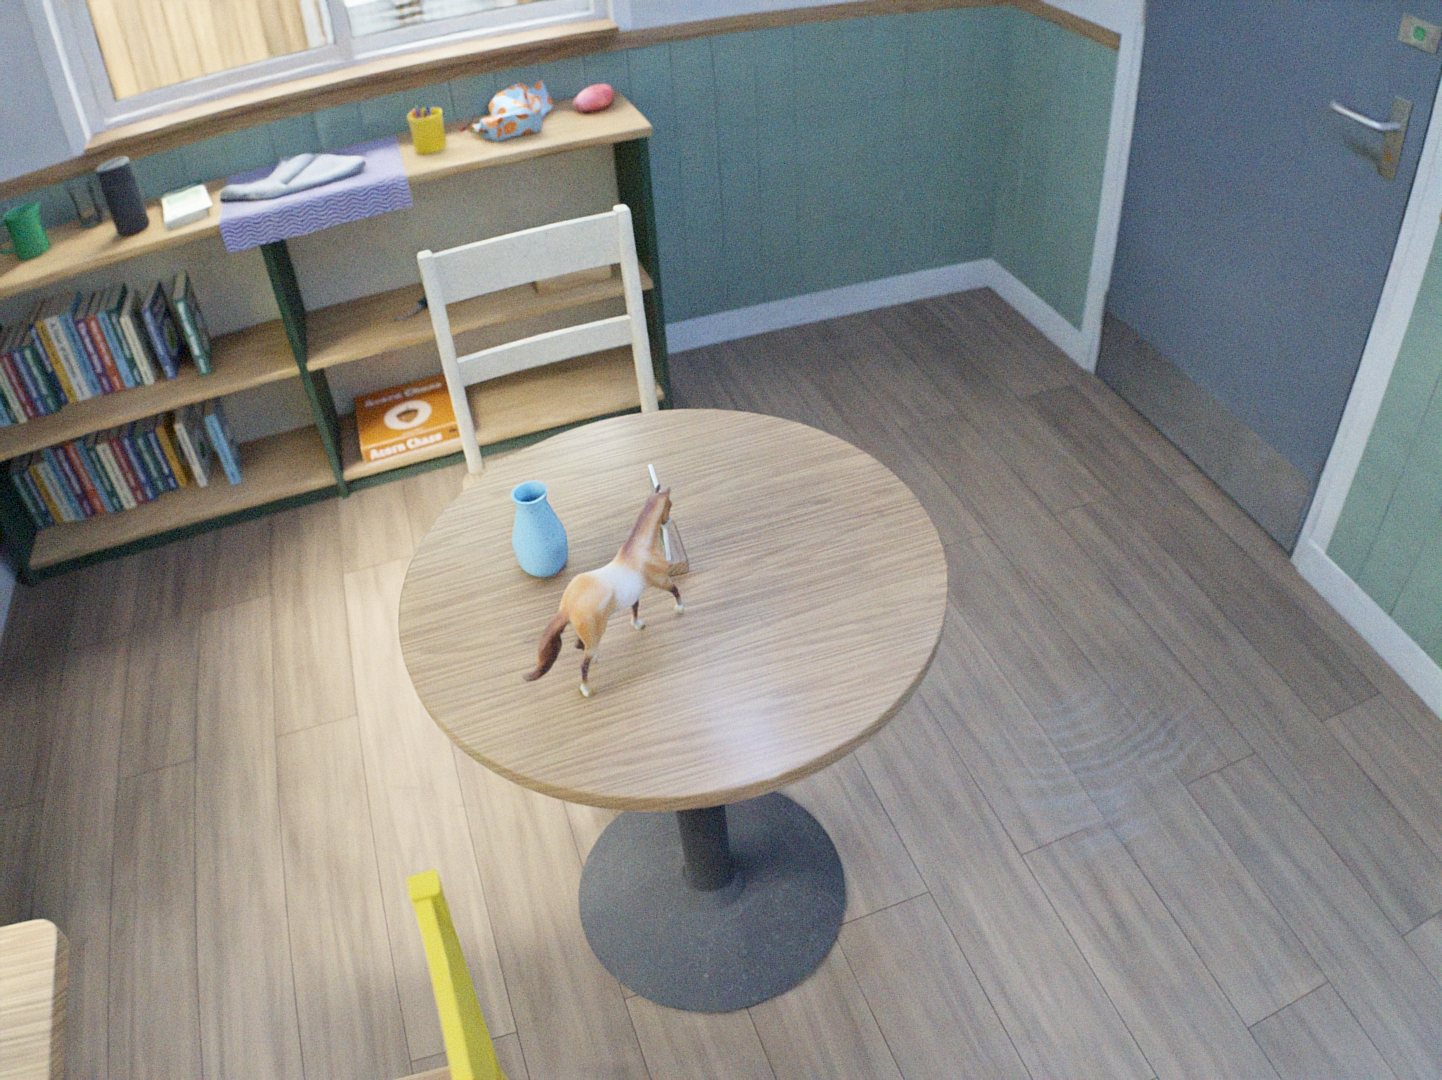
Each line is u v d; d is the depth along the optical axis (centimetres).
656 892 172.2
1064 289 288.8
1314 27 175.8
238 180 223.9
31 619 232.5
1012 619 219.5
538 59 238.7
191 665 219.3
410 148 228.2
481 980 163.7
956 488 252.8
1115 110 243.3
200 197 212.2
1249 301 219.0
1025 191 292.9
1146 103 231.4
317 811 189.7
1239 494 240.2
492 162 220.3
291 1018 157.9
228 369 236.8
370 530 251.4
